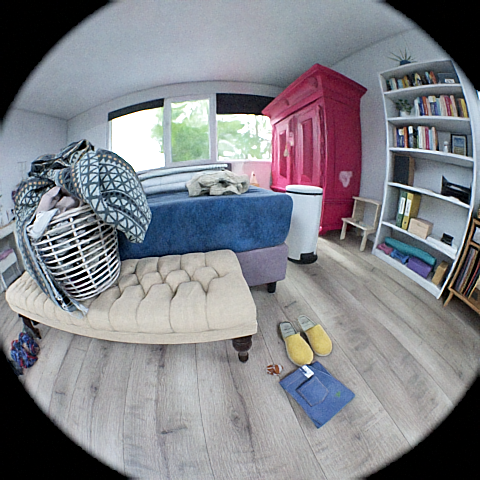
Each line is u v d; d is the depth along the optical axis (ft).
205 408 1.108
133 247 2.060
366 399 0.902
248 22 2.228
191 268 1.818
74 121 4.718
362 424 0.595
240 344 1.509
